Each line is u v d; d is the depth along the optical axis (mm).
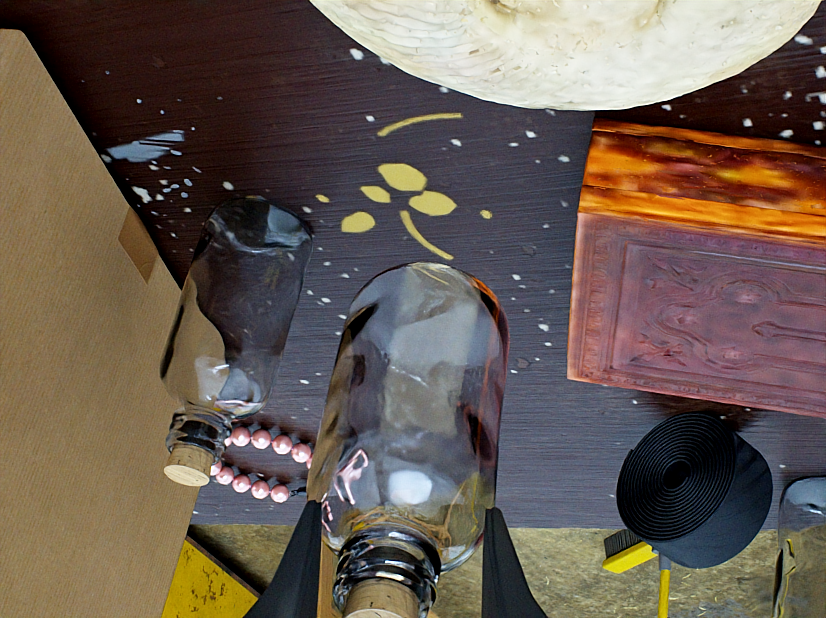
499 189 475
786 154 419
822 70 398
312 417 651
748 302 439
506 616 261
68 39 453
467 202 485
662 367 483
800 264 417
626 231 420
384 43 363
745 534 554
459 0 335
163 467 560
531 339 554
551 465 645
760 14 339
